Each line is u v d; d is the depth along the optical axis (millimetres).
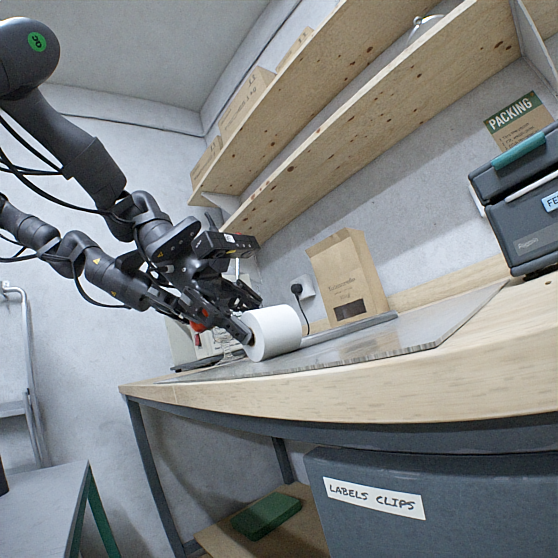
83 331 962
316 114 972
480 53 432
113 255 1136
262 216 1019
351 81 838
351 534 140
